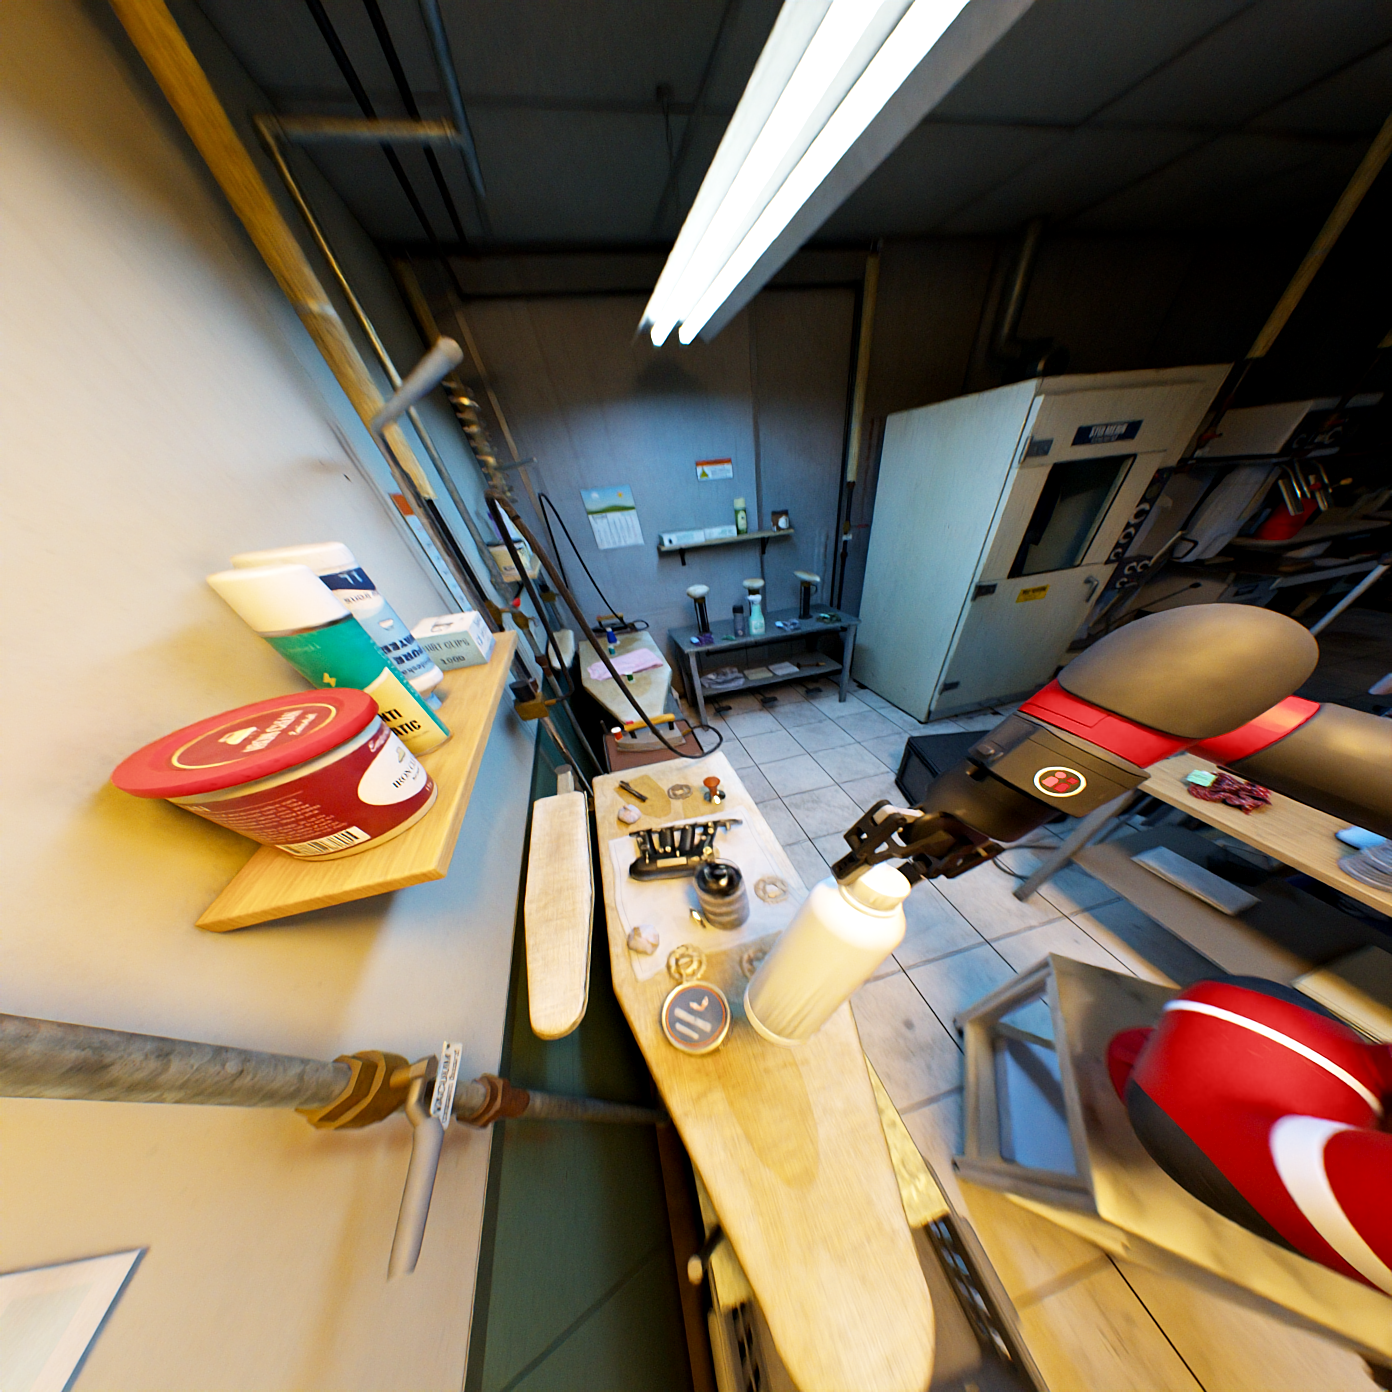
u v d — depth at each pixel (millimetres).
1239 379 1554
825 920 345
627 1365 586
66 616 264
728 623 2648
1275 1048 400
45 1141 191
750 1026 618
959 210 1638
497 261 1559
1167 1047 435
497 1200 450
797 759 2421
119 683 280
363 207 1273
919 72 591
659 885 850
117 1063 179
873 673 2909
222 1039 268
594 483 2121
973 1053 1074
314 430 632
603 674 1837
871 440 2320
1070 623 2292
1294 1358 745
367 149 1073
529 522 2165
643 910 803
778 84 606
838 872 343
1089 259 2016
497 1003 581
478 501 1644
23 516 261
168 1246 216
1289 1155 307
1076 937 1410
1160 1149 382
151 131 504
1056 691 274
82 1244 191
